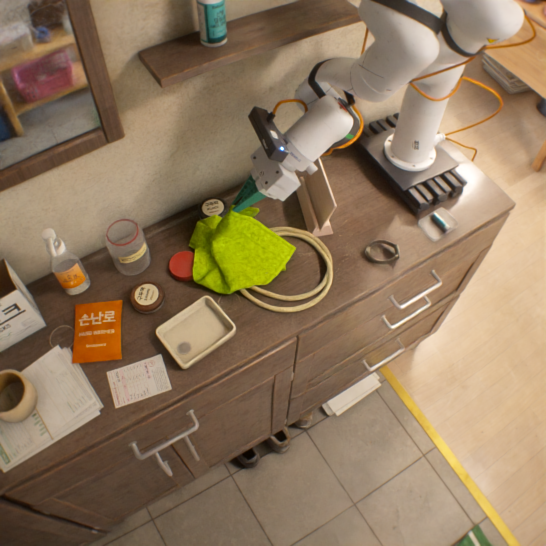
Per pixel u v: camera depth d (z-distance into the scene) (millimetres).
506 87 2767
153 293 1006
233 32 810
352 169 1219
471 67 2877
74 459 860
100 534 1403
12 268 991
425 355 1875
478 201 1169
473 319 1956
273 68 976
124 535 1526
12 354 953
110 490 1127
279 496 1603
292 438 1710
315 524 1553
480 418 1737
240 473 1644
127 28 744
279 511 1577
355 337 1233
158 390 918
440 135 1172
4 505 851
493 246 2150
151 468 1159
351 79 806
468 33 673
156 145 967
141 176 1007
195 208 1152
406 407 1766
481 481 1615
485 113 2640
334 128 860
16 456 841
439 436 1703
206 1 716
